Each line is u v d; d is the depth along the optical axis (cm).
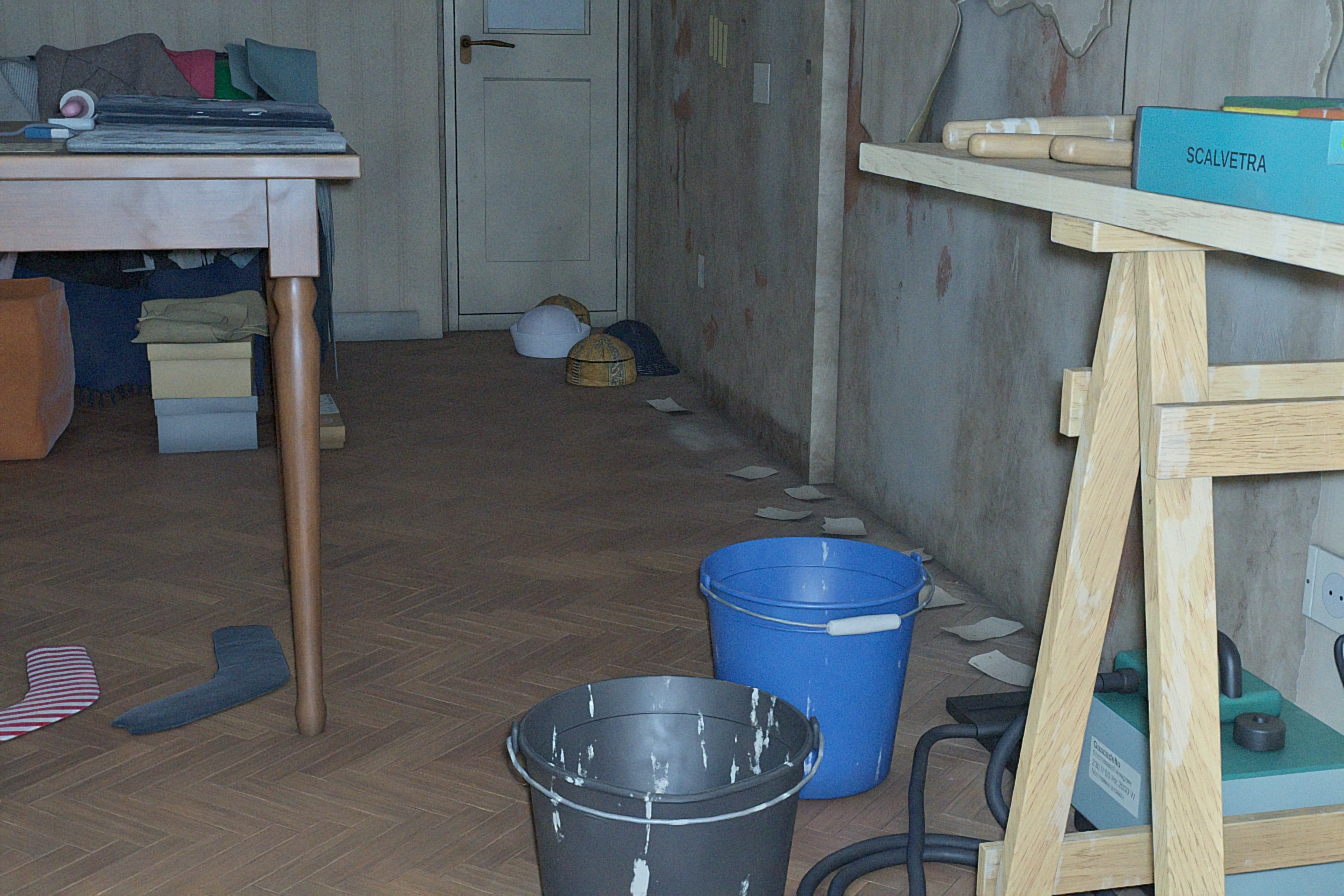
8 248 197.8
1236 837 151.8
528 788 206.4
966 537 287.5
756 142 376.5
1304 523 194.6
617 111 525.4
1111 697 188.2
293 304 207.0
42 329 357.8
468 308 526.8
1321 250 89.2
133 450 370.3
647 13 506.0
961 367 286.5
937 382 296.8
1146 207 106.3
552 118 520.1
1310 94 189.6
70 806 199.6
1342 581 186.9
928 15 293.0
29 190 196.9
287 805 200.8
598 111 523.0
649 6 503.2
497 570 290.7
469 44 503.3
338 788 205.6
